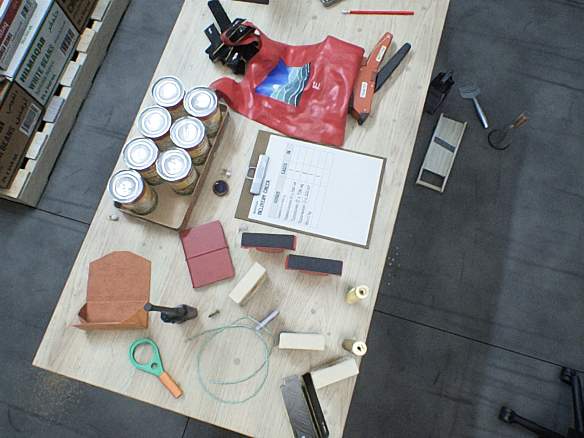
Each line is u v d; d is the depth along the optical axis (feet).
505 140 6.405
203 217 3.301
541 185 6.463
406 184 6.468
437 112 6.752
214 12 3.671
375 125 3.485
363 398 5.748
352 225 3.273
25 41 5.582
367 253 3.234
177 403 2.983
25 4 5.514
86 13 6.501
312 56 3.445
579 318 5.996
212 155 3.368
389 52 3.646
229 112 3.513
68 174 6.509
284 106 3.402
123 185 2.987
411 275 6.141
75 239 6.269
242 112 3.498
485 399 5.744
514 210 6.370
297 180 3.360
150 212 3.292
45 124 6.678
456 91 6.840
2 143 5.600
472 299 6.059
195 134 3.078
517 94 6.827
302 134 3.419
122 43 7.053
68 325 3.109
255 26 3.419
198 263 3.165
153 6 7.224
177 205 3.315
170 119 3.094
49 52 5.973
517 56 6.991
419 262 6.185
